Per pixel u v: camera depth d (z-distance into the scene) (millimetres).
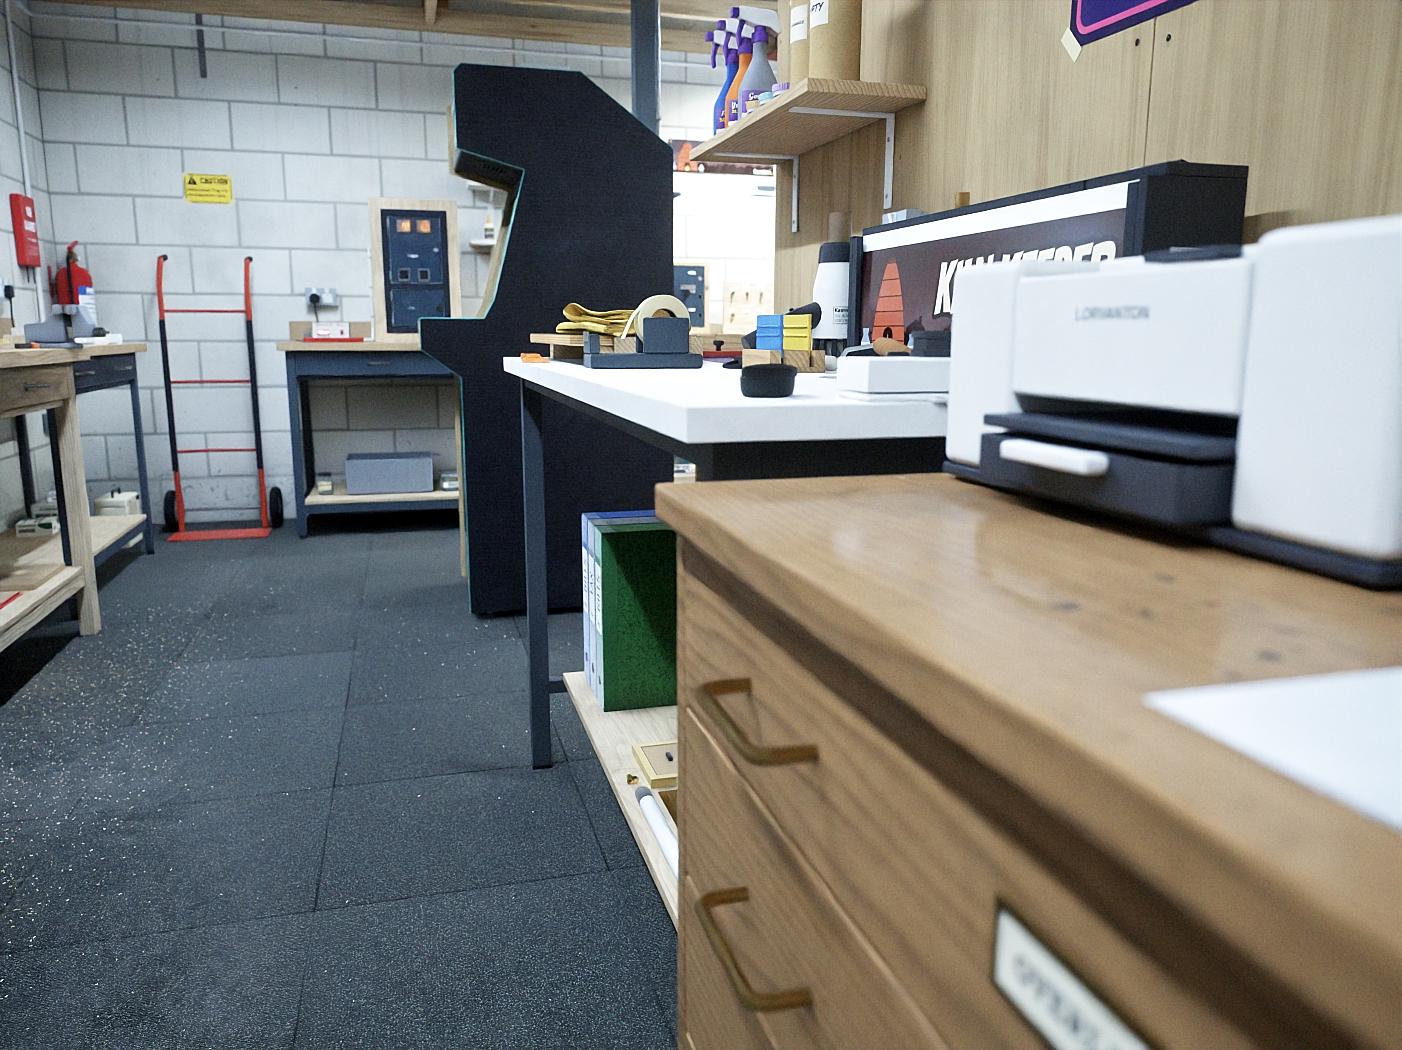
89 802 2130
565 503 3478
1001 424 643
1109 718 286
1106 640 358
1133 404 556
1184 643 355
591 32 5279
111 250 4909
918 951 398
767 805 566
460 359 3301
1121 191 989
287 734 2492
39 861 1893
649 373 1368
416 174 5215
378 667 2990
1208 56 1052
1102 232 1013
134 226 4919
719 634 641
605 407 1083
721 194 5653
